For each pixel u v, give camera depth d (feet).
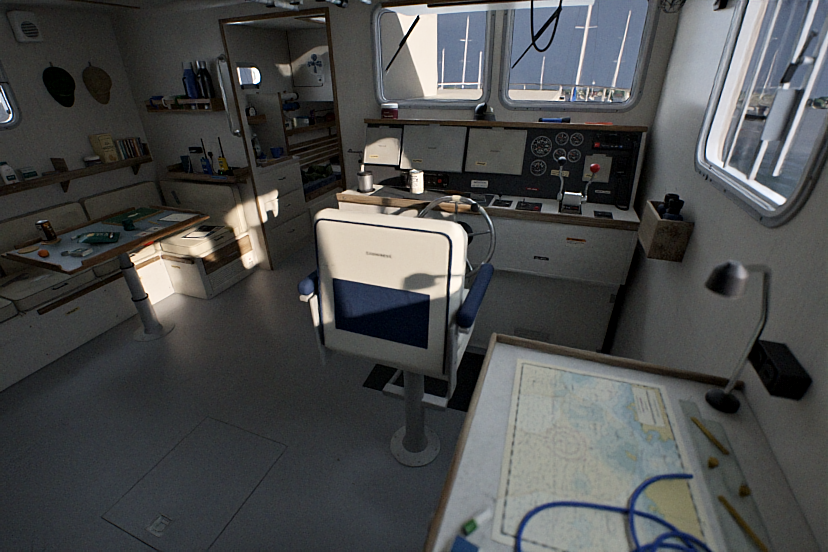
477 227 6.082
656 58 5.667
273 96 10.644
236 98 8.600
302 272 10.658
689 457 2.000
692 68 4.430
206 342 7.852
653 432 2.148
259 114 11.075
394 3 5.197
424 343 3.449
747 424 2.177
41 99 7.893
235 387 6.681
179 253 8.978
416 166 6.923
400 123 6.976
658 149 5.511
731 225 2.931
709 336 3.015
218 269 9.504
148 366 7.192
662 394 2.406
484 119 6.527
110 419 6.033
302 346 7.700
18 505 4.721
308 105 13.717
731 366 2.603
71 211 8.562
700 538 1.629
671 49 5.525
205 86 8.431
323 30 11.509
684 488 1.841
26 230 7.805
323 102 14.537
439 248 3.081
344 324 3.708
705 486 1.850
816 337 1.832
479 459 2.032
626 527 1.688
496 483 1.906
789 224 2.193
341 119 7.966
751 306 2.474
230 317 8.680
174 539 4.402
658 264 4.692
